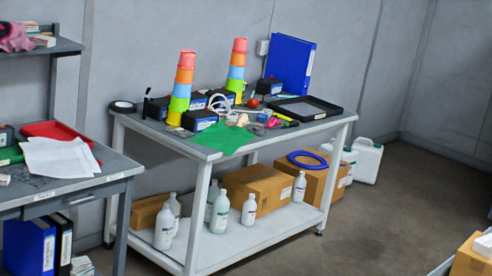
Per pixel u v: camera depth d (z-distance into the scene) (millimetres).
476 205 4618
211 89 3603
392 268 3585
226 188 3630
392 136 5689
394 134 5708
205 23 3380
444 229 4161
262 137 2984
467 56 5258
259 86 3633
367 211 4241
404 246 3855
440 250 3876
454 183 4963
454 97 5389
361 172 4655
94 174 2336
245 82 3711
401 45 5222
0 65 2553
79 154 2432
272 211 3668
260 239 3341
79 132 2693
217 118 2965
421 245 3900
